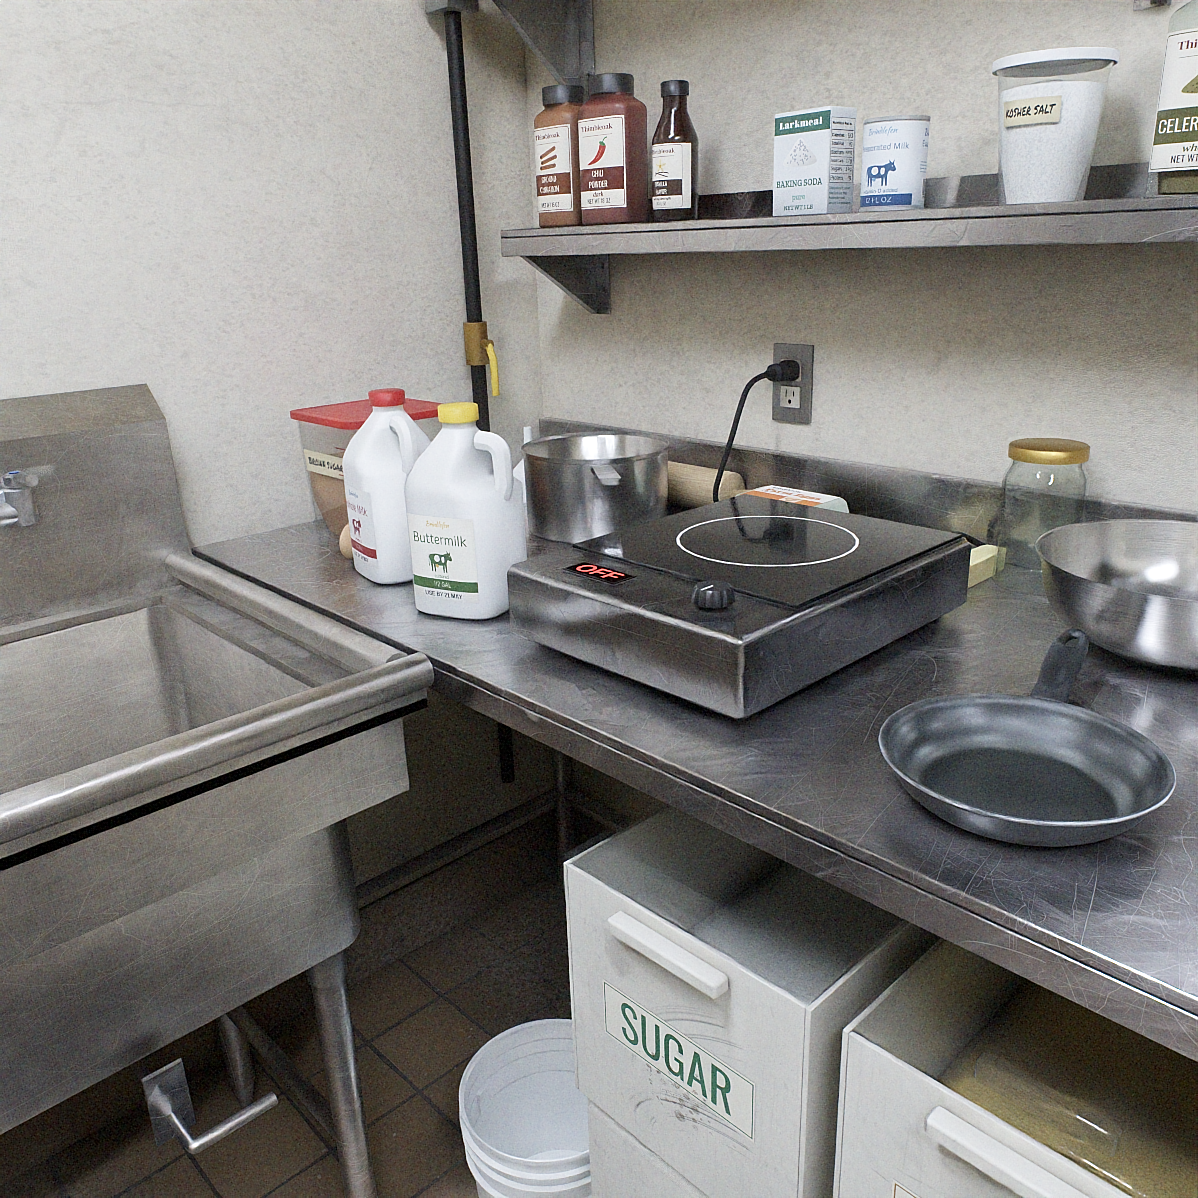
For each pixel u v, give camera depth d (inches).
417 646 42.80
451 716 76.04
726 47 56.47
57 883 32.91
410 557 50.64
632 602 36.52
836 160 47.73
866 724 34.71
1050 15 44.31
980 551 49.05
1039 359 48.42
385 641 44.33
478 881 81.37
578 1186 49.93
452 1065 67.08
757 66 55.37
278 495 62.40
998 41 46.12
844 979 34.16
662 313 64.84
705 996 36.59
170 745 34.14
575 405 73.04
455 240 67.22
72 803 31.87
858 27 50.70
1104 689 36.78
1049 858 26.99
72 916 33.49
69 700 53.13
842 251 54.50
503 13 59.74
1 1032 36.08
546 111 60.11
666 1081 39.76
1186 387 44.17
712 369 63.05
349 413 56.69
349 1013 49.02
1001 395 50.21
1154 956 23.24
